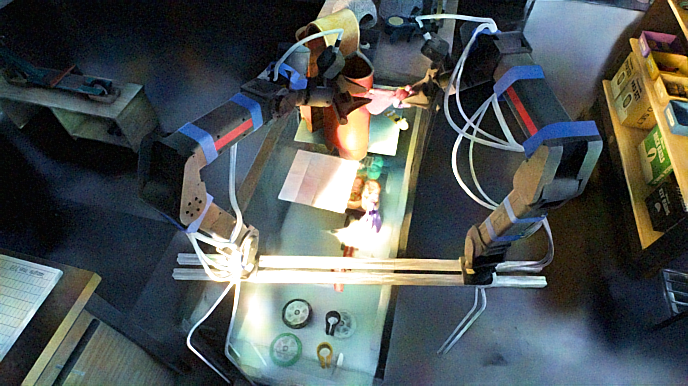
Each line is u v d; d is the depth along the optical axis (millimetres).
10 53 2158
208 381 1656
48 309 922
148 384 1426
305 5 3475
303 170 1122
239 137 650
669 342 1785
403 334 1788
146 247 2026
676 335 1804
